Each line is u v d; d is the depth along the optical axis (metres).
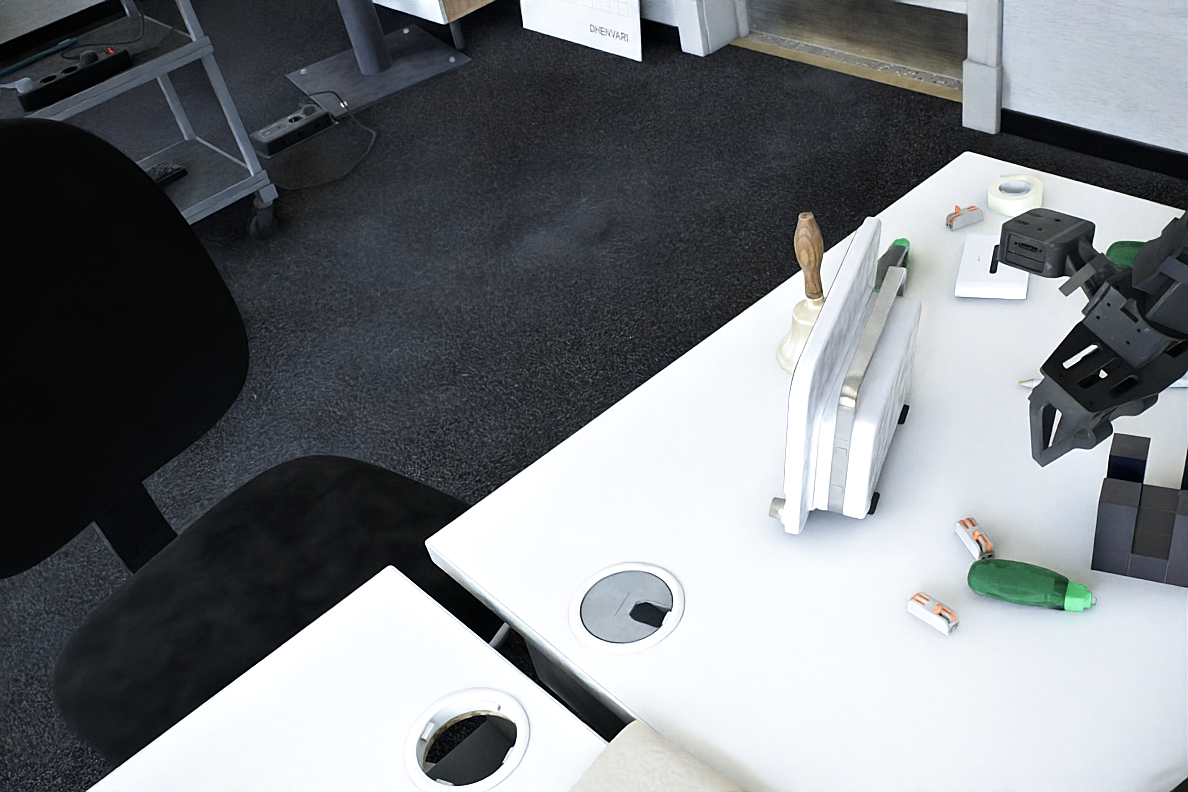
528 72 3.599
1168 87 2.408
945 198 1.307
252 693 0.939
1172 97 2.413
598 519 1.025
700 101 3.220
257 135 3.515
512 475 2.184
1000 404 1.038
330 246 2.998
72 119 4.040
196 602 1.375
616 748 0.828
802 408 0.851
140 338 1.366
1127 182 2.523
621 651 0.907
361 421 2.404
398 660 0.936
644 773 0.809
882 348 0.945
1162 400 1.003
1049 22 2.536
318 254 2.978
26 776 1.859
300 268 2.941
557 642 0.928
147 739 1.235
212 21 4.559
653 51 3.537
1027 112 2.706
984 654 0.843
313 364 2.599
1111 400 0.712
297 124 3.520
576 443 1.109
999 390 1.052
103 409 1.354
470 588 1.012
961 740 0.795
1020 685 0.818
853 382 0.871
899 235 1.269
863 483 0.916
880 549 0.937
